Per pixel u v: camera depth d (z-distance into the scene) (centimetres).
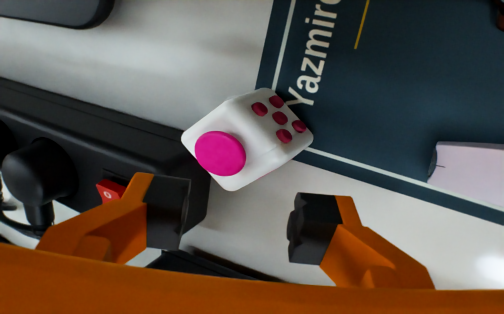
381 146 15.7
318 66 15.5
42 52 22.5
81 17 17.9
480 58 12.7
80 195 18.9
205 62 17.8
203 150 14.6
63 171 18.0
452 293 6.7
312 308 6.0
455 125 14.0
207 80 18.1
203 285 6.3
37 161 17.1
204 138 14.4
